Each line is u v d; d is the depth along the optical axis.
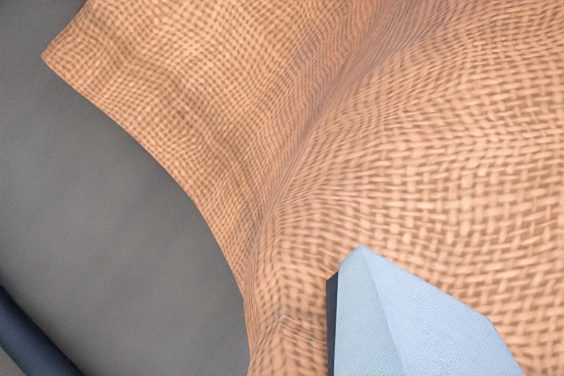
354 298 0.101
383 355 0.091
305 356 0.100
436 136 0.127
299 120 0.216
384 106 0.134
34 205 0.277
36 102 0.275
